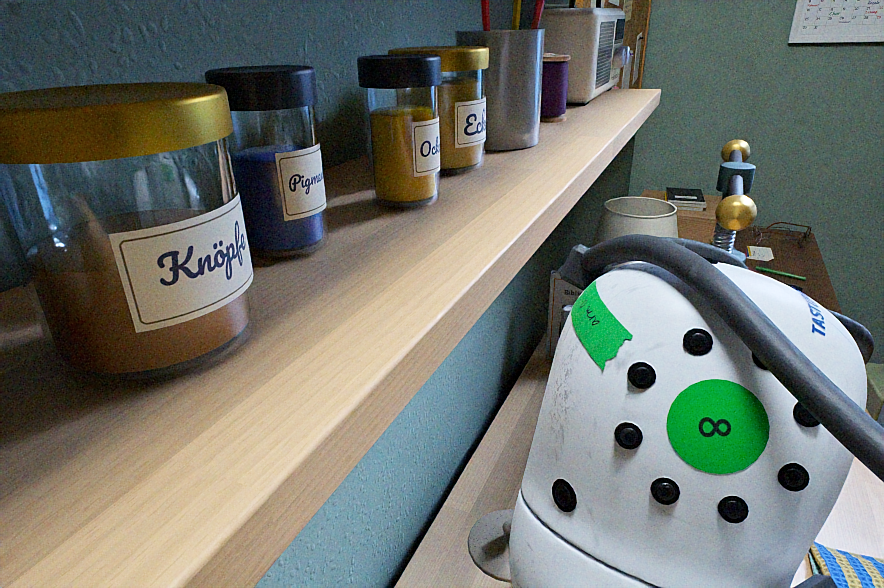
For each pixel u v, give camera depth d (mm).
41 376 202
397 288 262
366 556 673
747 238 2139
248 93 255
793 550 136
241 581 145
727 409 126
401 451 717
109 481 154
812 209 2197
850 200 2136
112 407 184
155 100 164
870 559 703
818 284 1766
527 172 454
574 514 148
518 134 524
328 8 454
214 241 190
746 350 128
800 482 125
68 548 135
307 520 169
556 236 1323
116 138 159
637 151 2370
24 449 167
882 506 791
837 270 2244
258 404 184
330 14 458
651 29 2179
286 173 275
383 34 532
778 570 138
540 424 163
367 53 513
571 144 550
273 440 168
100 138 157
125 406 185
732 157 889
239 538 142
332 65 470
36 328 234
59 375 202
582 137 581
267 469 157
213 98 181
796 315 132
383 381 199
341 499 598
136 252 173
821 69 2018
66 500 148
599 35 750
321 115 467
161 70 329
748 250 2021
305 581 558
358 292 259
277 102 260
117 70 305
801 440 125
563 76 652
